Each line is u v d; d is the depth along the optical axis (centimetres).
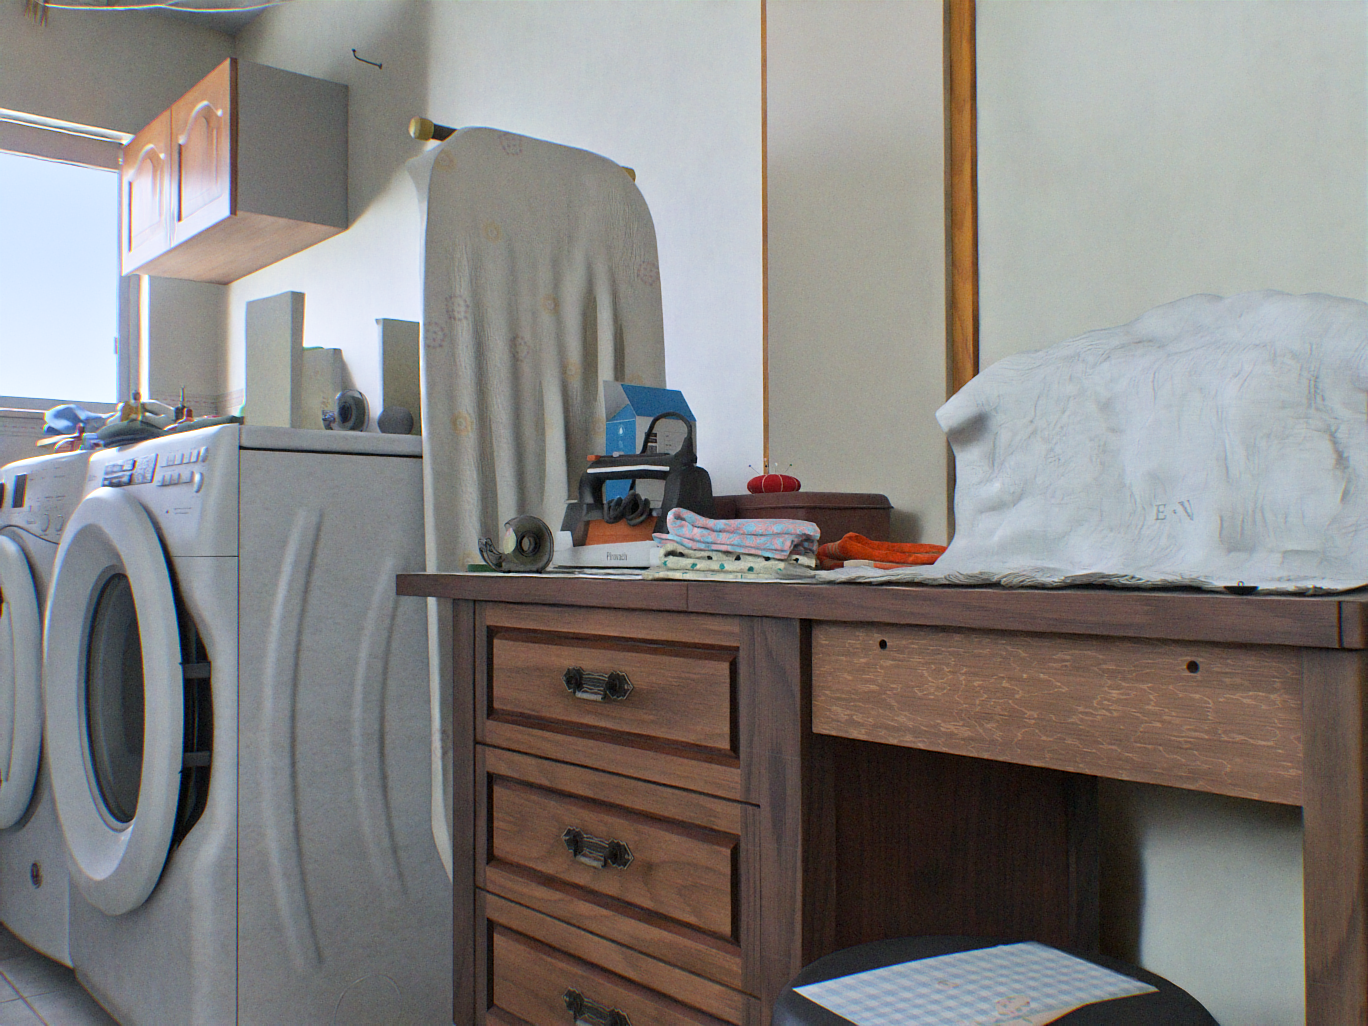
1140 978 96.9
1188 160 154.4
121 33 380.6
